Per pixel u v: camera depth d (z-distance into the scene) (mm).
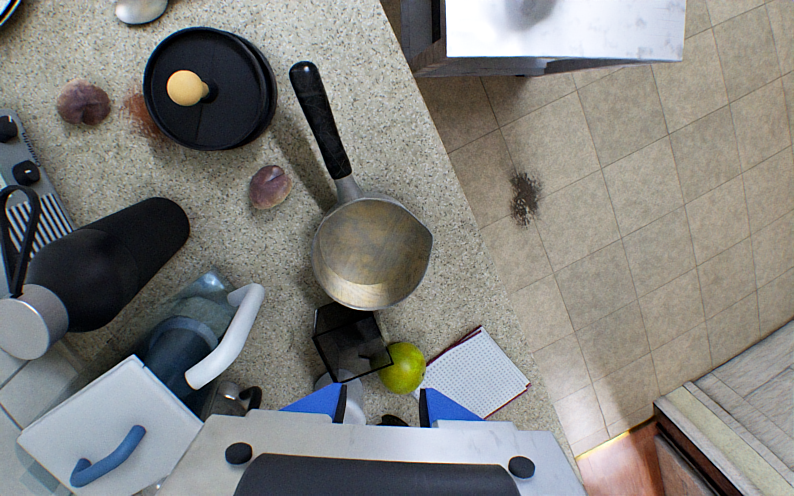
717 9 1388
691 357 1884
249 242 533
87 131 466
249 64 420
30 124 453
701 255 1709
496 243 1571
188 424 322
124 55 447
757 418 1605
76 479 292
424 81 1359
